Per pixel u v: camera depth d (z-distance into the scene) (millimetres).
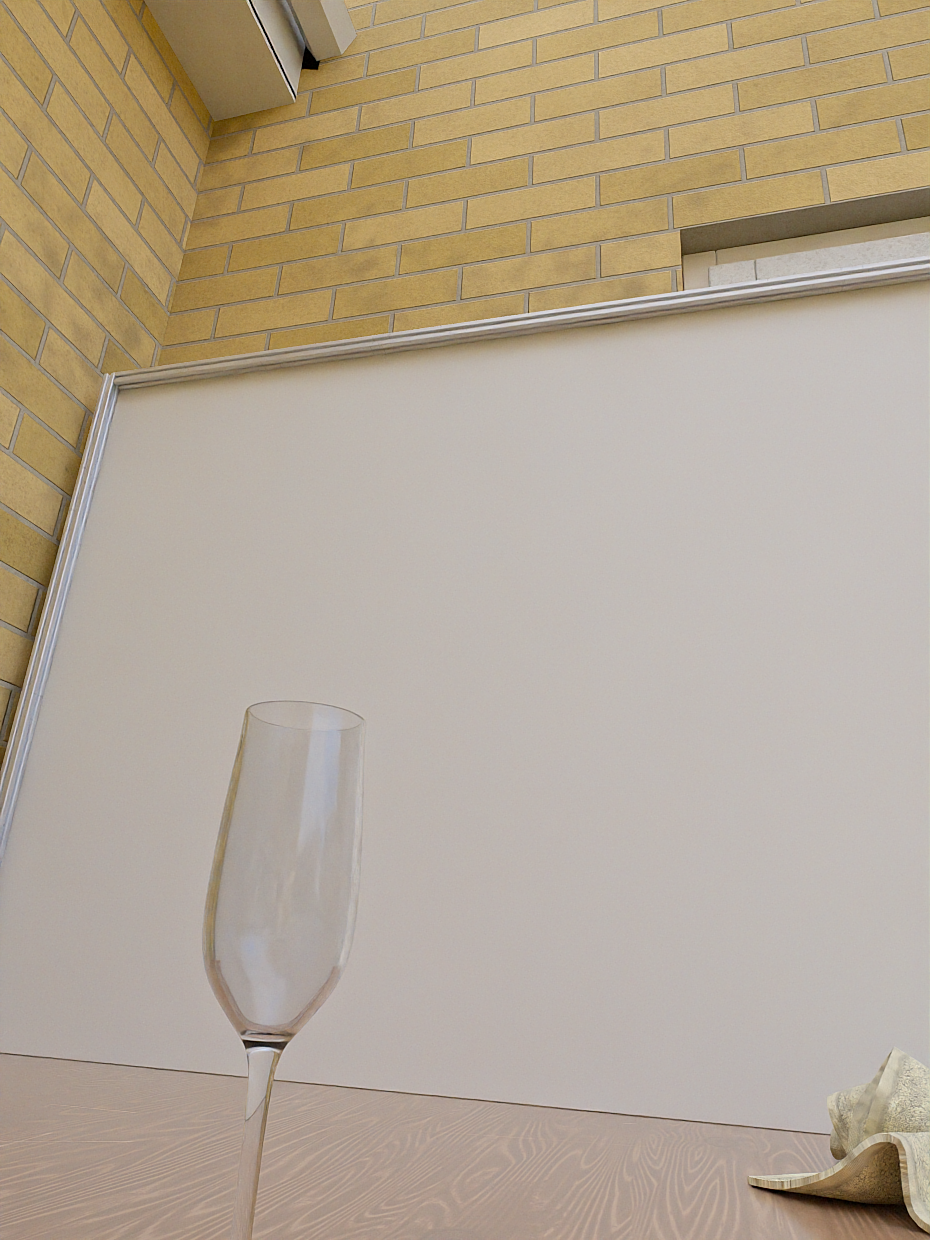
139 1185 458
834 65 1341
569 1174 536
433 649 1000
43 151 1246
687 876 835
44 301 1232
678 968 806
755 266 1279
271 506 1144
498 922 864
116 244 1398
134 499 1212
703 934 811
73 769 1065
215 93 1664
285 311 1458
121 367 1394
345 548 1087
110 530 1201
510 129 1482
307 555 1098
